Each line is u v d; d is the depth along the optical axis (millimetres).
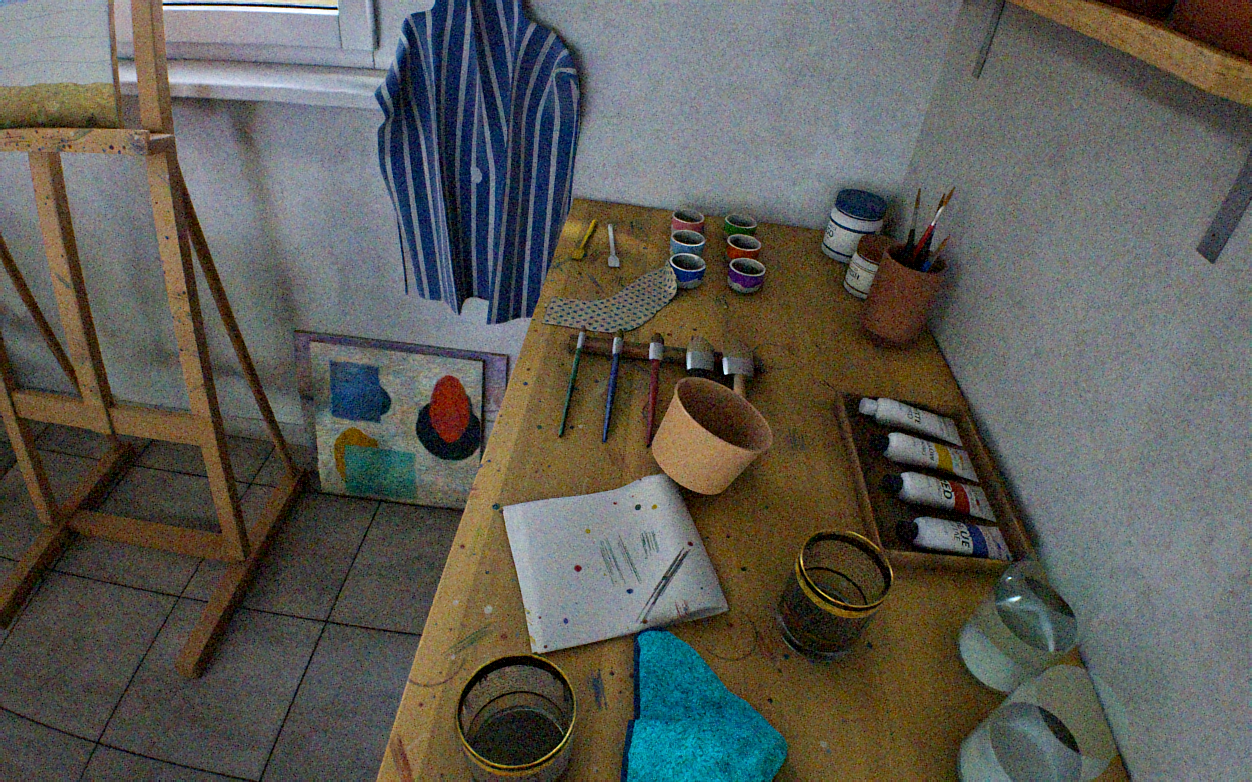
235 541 1338
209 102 1153
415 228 1269
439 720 482
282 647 1291
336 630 1339
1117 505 576
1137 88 591
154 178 986
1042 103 762
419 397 1511
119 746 1077
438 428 1541
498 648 534
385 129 1109
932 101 1100
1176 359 523
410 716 481
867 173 1201
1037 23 779
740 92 1121
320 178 1250
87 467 1561
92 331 1137
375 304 1435
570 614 558
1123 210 606
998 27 881
